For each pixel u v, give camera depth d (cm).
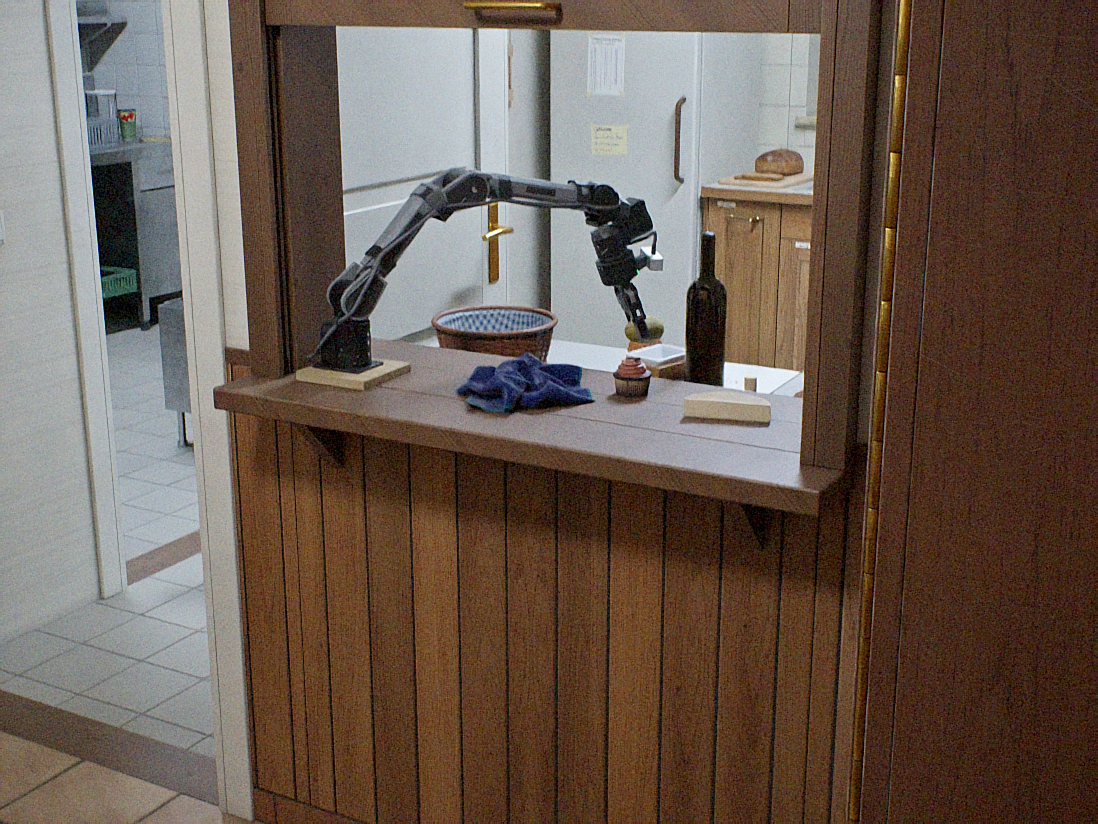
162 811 301.0
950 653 98.4
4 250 360.6
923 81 90.2
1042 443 91.9
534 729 256.1
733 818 240.0
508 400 238.0
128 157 686.8
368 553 265.5
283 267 259.7
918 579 98.2
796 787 232.6
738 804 238.8
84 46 747.5
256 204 252.8
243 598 284.0
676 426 231.9
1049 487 92.4
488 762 263.2
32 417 375.2
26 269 367.2
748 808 238.1
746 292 539.0
